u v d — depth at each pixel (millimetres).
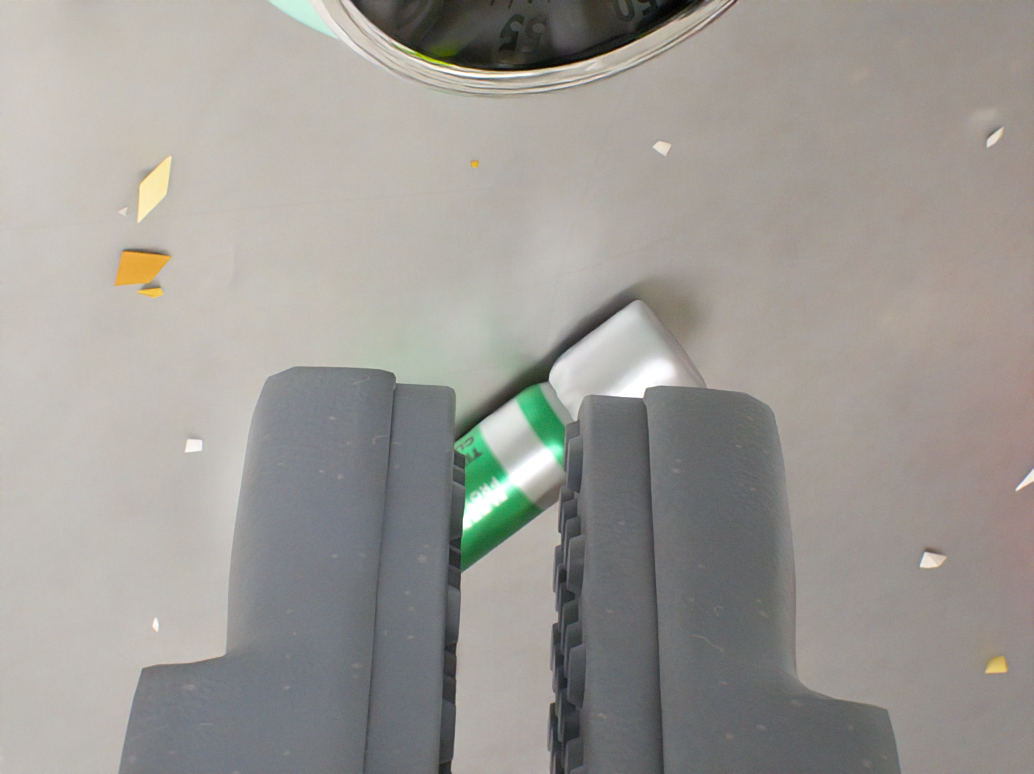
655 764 129
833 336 338
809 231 324
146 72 273
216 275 294
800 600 370
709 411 151
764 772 128
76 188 279
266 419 150
